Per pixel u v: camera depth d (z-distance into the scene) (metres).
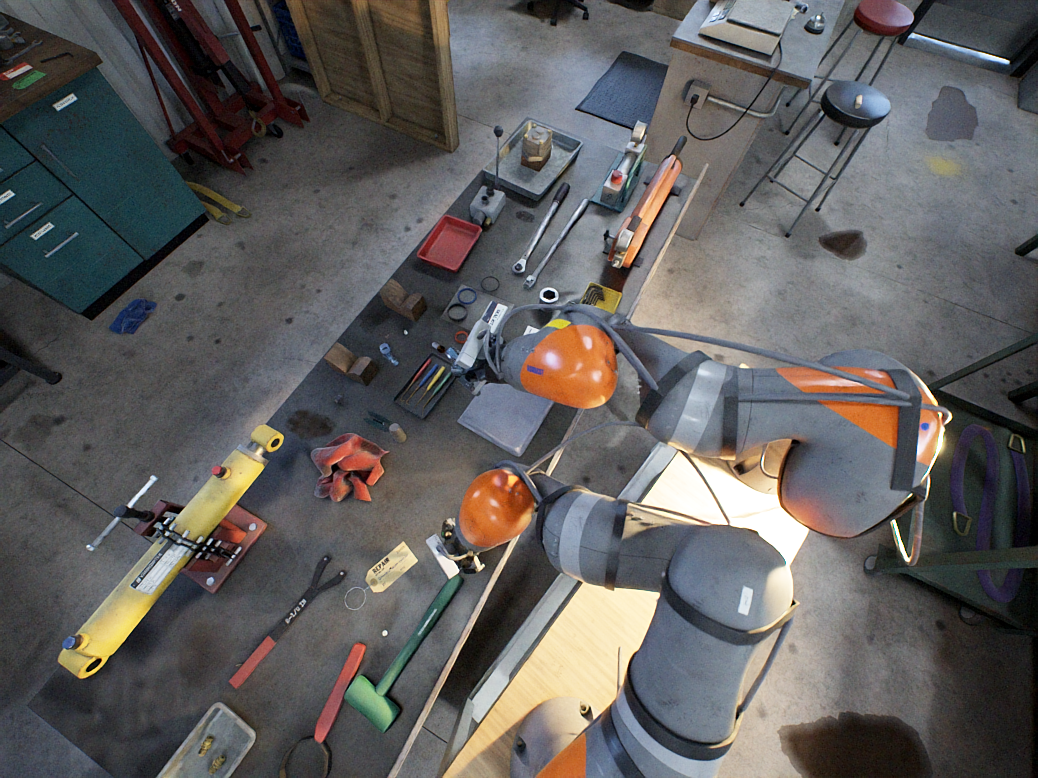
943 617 1.805
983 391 2.266
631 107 3.168
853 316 2.445
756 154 3.004
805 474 0.539
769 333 2.378
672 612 0.483
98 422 2.048
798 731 1.626
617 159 1.643
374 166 2.837
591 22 3.652
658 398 0.562
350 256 2.515
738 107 1.933
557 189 1.576
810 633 1.765
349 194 2.724
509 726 0.912
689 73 1.947
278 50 3.053
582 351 0.591
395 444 1.153
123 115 1.974
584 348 0.593
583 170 1.623
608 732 0.542
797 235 2.694
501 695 0.935
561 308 0.661
